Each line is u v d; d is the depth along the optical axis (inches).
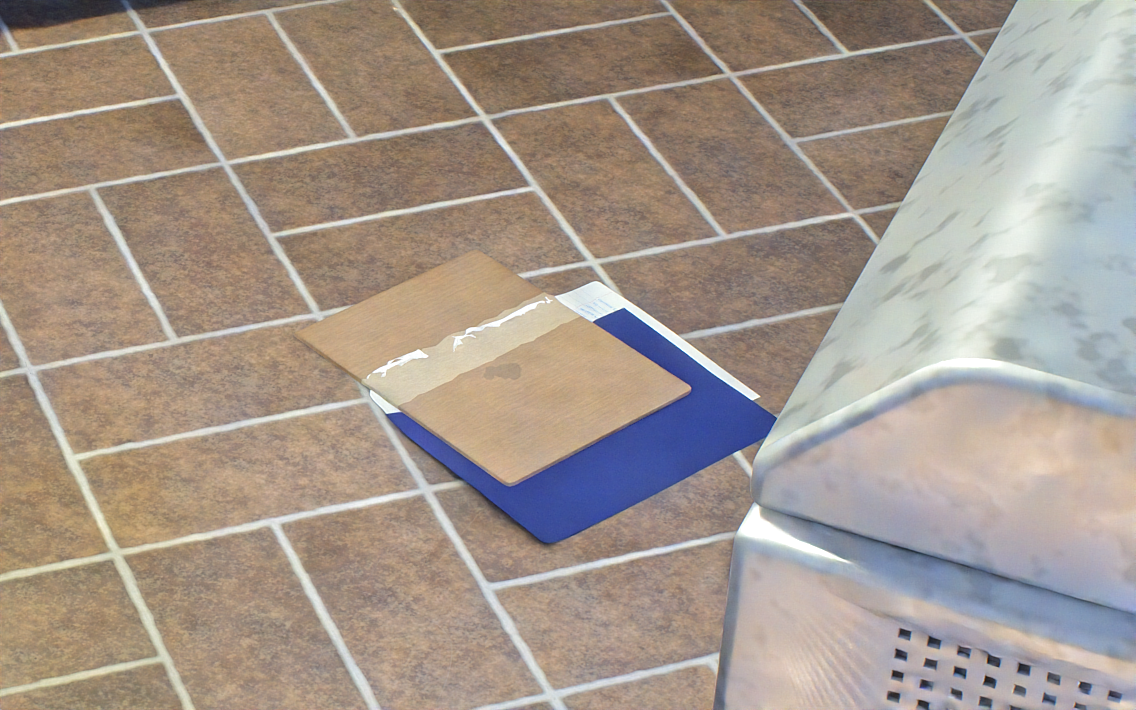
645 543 99.40
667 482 101.87
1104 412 41.74
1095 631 43.30
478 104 121.18
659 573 98.19
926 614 44.30
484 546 99.42
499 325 108.84
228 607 97.22
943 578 44.26
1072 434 42.15
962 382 42.56
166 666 95.05
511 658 95.07
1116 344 42.61
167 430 104.61
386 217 114.83
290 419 104.99
